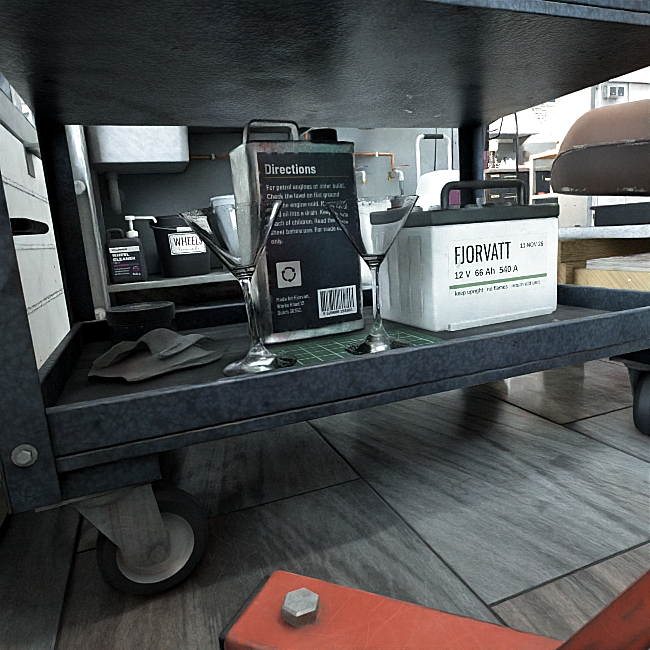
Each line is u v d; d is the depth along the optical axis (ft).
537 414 2.662
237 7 1.351
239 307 2.913
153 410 1.290
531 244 2.451
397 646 0.669
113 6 1.295
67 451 1.229
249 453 2.433
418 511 1.836
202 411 1.338
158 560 1.430
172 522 1.501
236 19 1.424
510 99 2.611
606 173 3.032
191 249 7.082
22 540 1.831
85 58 1.635
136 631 1.360
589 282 3.264
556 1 1.560
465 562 1.543
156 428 1.300
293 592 0.752
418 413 2.793
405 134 9.547
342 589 0.782
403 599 1.408
